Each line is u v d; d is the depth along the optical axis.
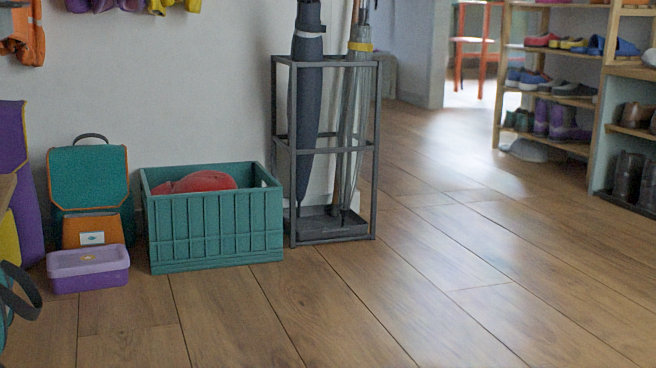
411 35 4.180
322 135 1.880
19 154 1.443
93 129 1.697
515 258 1.698
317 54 1.609
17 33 1.434
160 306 1.393
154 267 1.539
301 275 1.564
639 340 1.295
